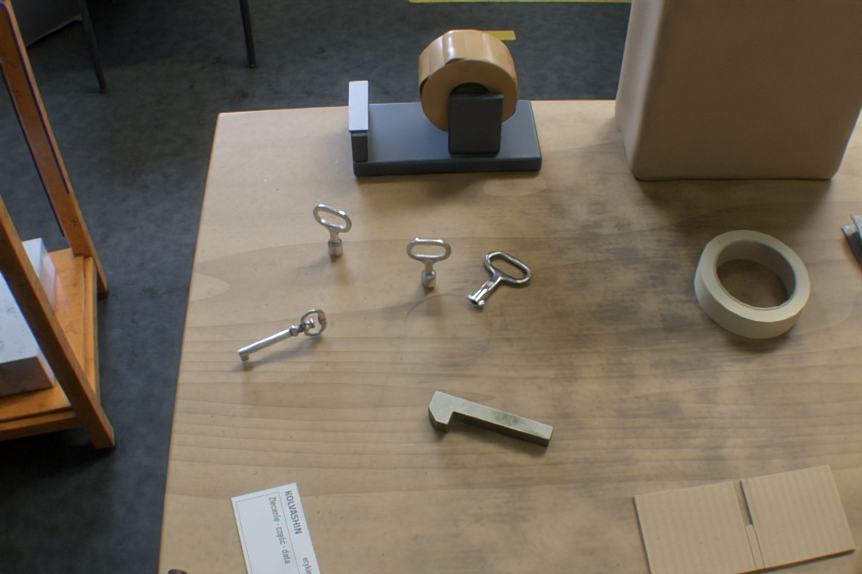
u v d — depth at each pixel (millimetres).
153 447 1697
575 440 694
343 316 770
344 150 899
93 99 2369
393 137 884
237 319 767
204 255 813
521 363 740
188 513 652
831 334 756
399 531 646
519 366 738
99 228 2061
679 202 856
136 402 1761
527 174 878
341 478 674
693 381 727
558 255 813
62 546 1555
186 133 2268
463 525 649
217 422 703
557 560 631
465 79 815
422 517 654
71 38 2565
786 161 855
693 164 855
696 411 709
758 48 746
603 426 702
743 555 624
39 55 2517
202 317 768
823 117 812
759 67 764
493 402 716
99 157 2218
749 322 740
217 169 884
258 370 735
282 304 778
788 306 745
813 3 705
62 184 1661
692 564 622
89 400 1548
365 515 654
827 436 690
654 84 780
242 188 866
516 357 744
